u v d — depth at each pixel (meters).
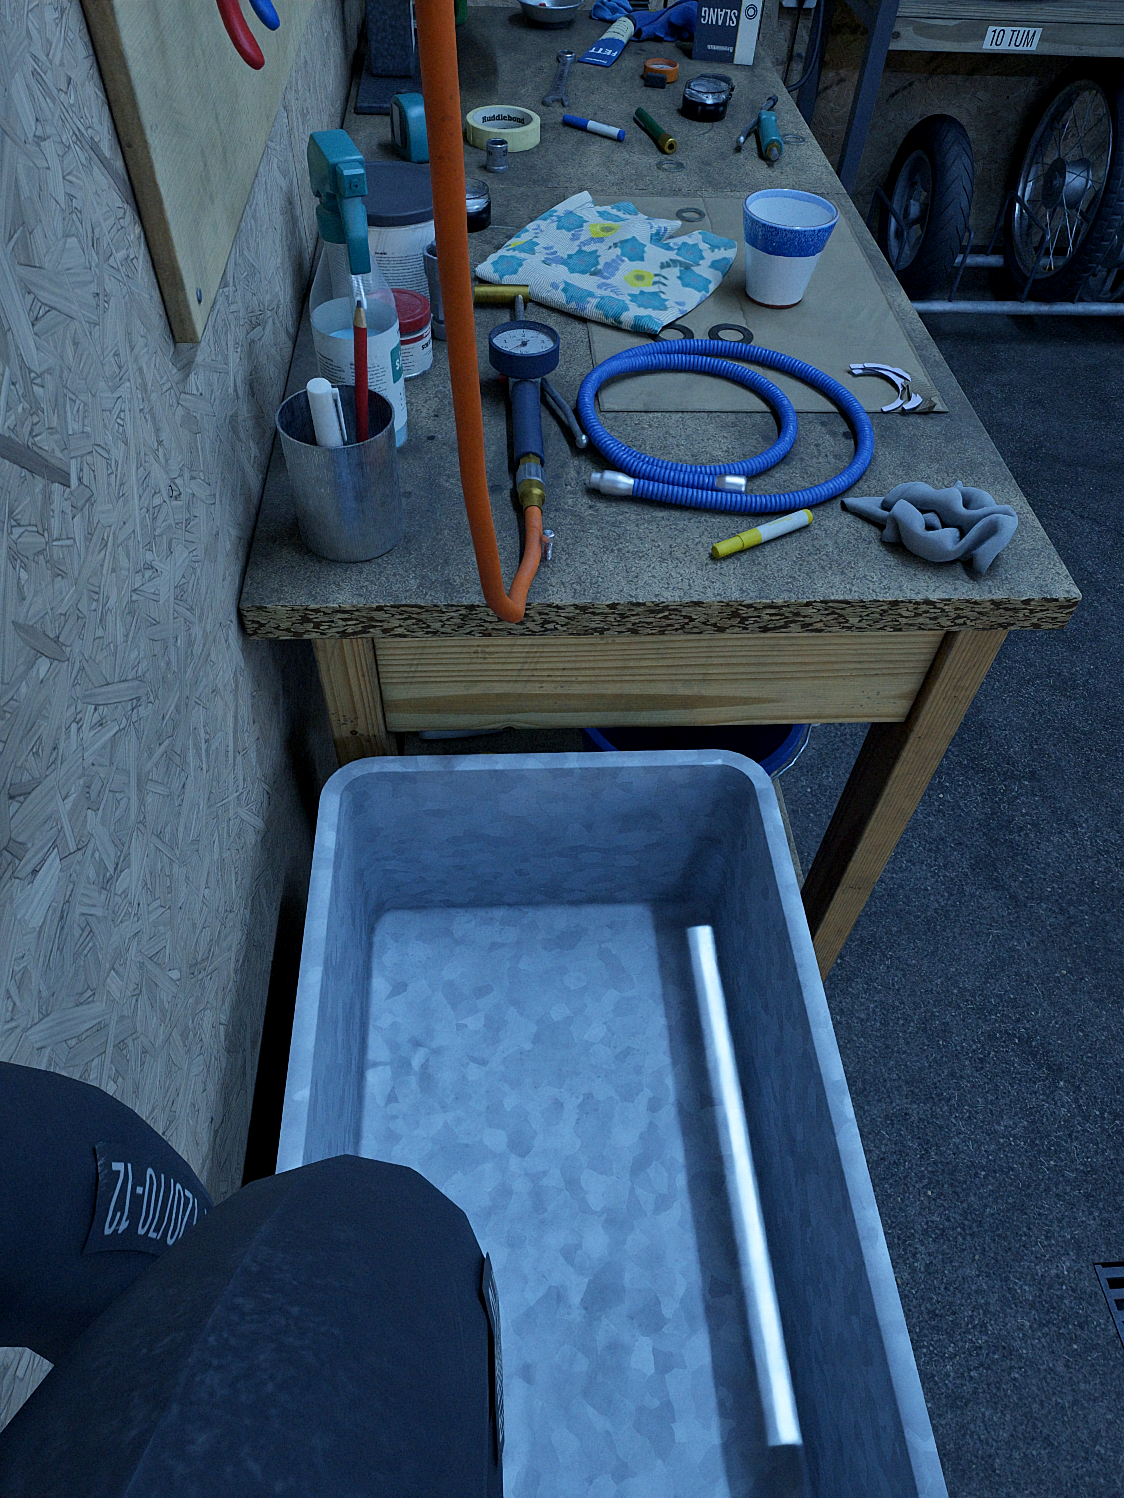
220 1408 0.063
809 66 2.334
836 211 0.978
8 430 0.386
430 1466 0.069
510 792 0.832
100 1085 0.461
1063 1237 1.298
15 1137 0.131
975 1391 1.183
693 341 0.951
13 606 0.387
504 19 1.624
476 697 0.850
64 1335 0.169
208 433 0.662
